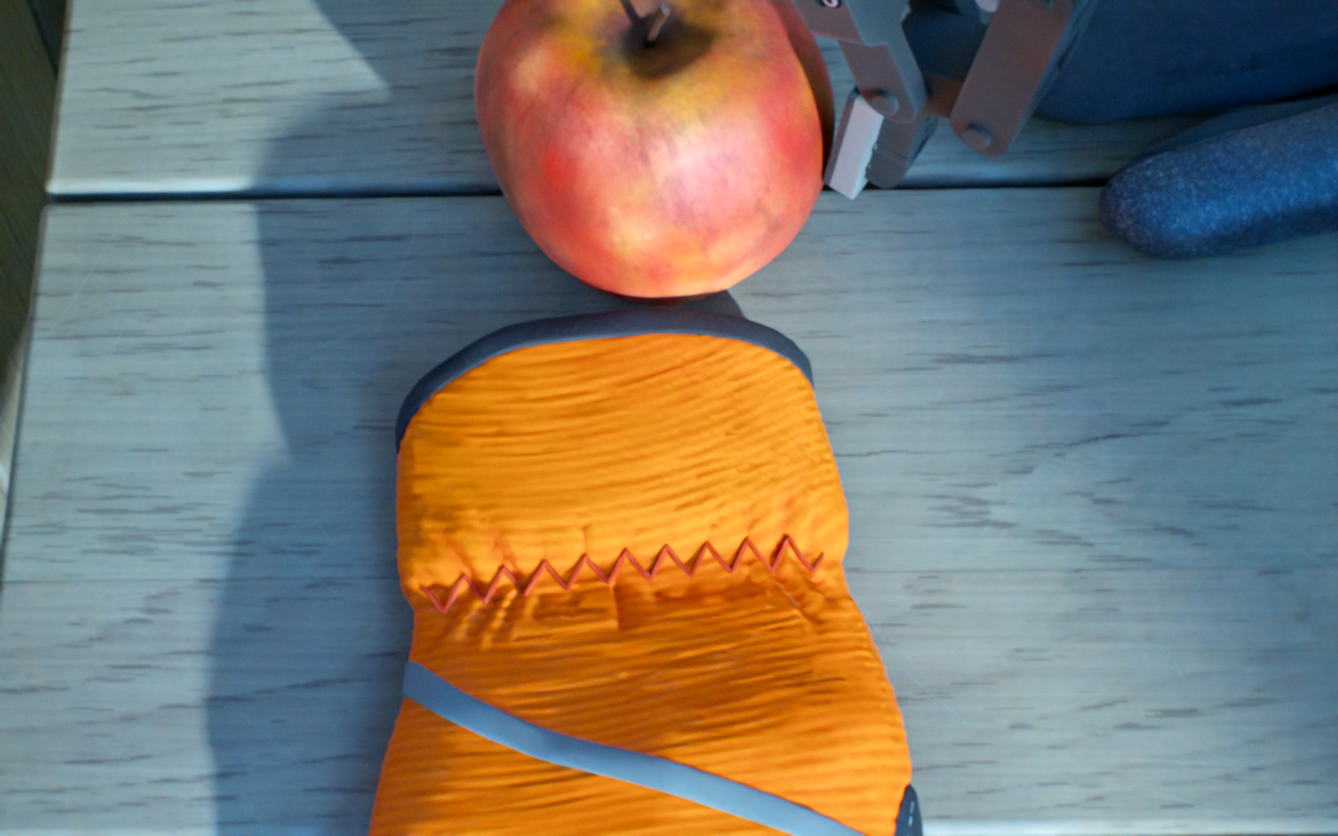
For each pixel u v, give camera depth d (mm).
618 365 584
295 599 593
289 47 656
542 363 585
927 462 602
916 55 550
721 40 569
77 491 606
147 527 602
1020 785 569
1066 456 602
